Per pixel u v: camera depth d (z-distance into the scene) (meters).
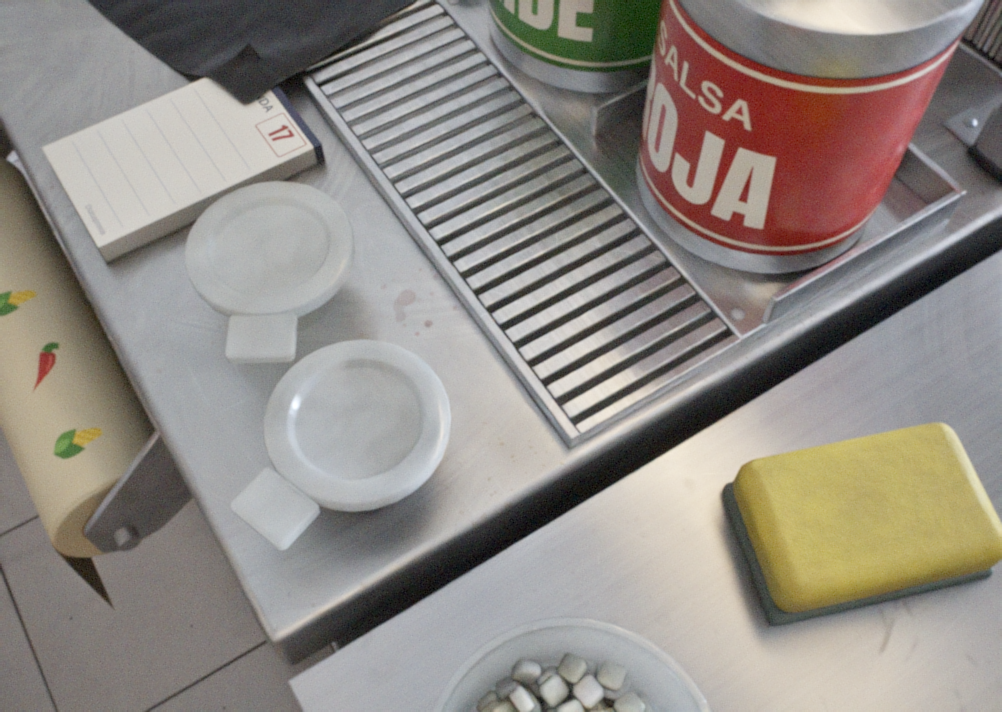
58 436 0.539
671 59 0.407
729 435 0.437
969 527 0.381
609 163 0.506
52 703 1.270
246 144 0.507
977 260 0.554
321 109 0.530
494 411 0.443
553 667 0.374
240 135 0.510
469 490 0.423
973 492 0.388
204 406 0.444
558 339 0.452
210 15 0.572
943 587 0.398
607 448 0.437
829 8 0.350
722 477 0.426
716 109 0.397
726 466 0.429
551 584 0.402
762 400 0.446
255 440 0.435
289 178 0.511
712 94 0.393
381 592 0.413
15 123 0.532
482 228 0.485
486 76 0.538
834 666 0.386
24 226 0.624
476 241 0.481
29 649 1.304
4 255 0.602
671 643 0.390
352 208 0.502
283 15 0.573
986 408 0.443
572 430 0.428
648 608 0.397
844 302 0.474
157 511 0.538
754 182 0.416
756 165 0.408
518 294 0.473
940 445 0.399
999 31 0.540
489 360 0.456
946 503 0.386
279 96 0.524
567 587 0.402
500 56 0.545
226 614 1.328
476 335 0.463
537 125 0.519
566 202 0.502
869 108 0.378
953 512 0.384
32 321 0.577
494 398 0.446
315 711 0.377
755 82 0.375
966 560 0.377
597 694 0.363
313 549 0.410
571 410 0.433
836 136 0.389
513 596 0.400
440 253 0.477
